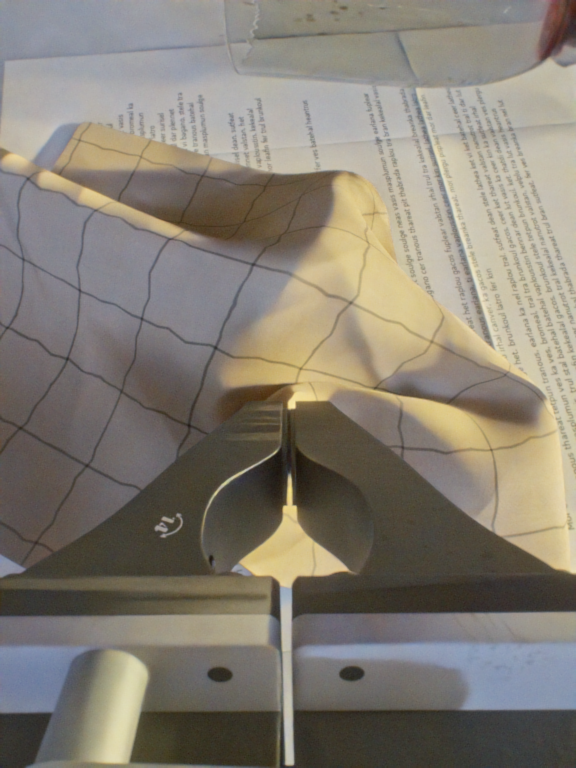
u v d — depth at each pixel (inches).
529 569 3.34
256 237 6.72
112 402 6.70
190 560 3.44
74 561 3.45
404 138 8.89
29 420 6.92
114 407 6.68
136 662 2.55
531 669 2.59
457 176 8.63
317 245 5.65
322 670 2.60
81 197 6.32
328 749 2.61
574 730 2.67
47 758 2.15
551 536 6.20
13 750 2.62
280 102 9.10
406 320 5.77
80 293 6.61
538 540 6.18
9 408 6.97
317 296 5.43
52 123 8.79
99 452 6.69
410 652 2.53
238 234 7.28
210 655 2.54
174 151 8.59
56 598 2.74
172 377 6.15
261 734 2.67
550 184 8.62
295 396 5.71
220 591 2.76
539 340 7.60
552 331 7.65
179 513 3.85
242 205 7.98
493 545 3.53
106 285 6.30
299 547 5.97
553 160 8.80
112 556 3.48
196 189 8.30
